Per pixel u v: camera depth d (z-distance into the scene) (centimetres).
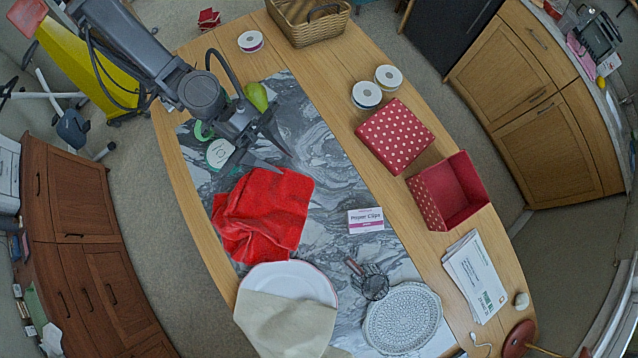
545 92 72.9
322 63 59.4
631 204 29.4
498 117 112.3
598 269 32.9
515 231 109.8
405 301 42.7
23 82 70.7
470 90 123.4
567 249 59.2
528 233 97.6
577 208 72.1
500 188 125.0
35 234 46.2
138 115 139.1
